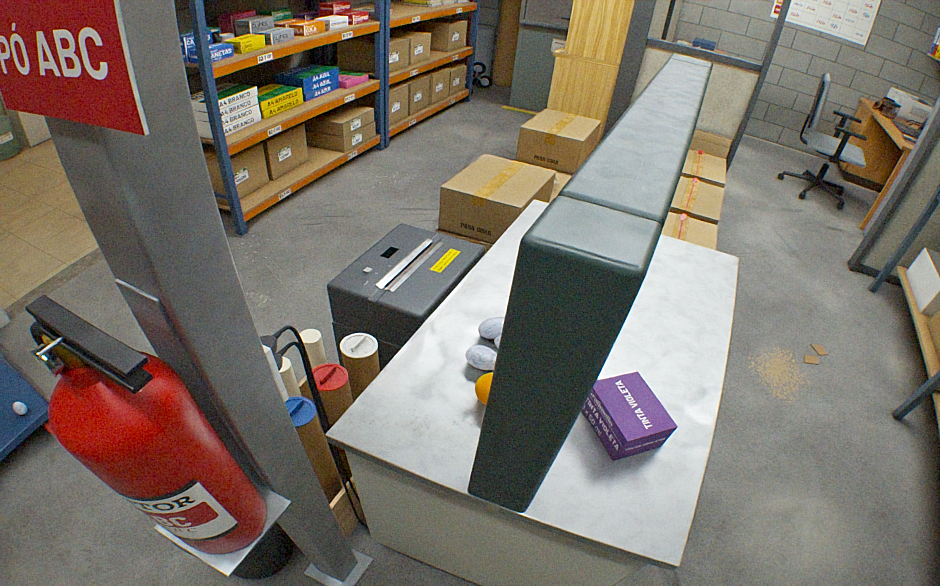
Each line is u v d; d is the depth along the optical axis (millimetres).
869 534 1351
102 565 1160
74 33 216
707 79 816
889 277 2535
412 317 1264
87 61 227
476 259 1466
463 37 3746
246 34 2128
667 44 2285
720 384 905
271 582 1214
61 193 2774
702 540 1379
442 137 3573
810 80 3676
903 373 1974
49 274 2153
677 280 1151
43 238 2385
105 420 367
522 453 561
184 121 333
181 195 362
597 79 2572
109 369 310
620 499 714
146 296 395
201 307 432
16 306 1957
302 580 1231
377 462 764
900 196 2205
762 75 2165
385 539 1201
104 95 241
